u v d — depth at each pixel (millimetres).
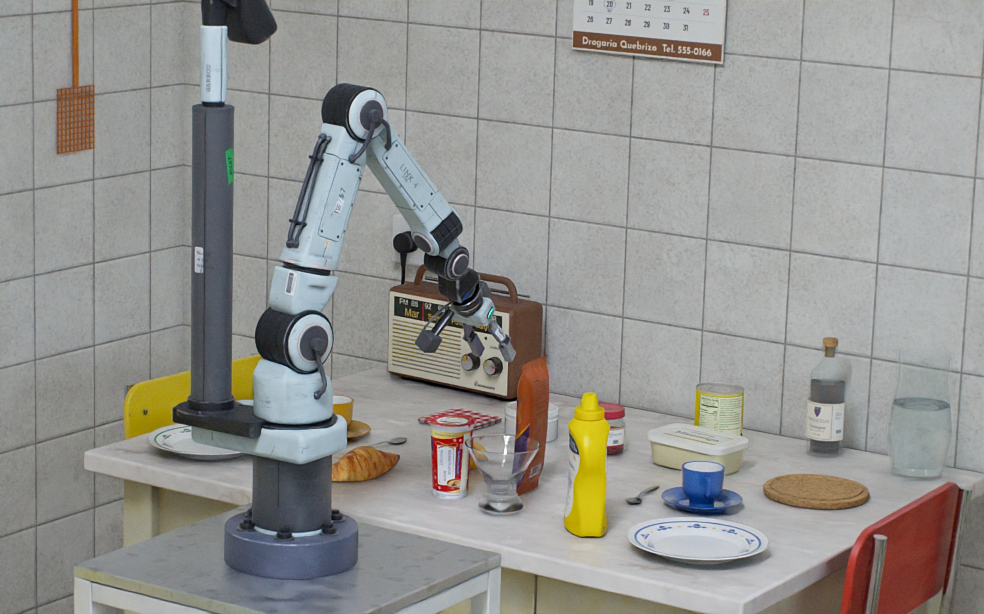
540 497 3666
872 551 3387
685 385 4177
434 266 3357
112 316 4605
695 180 4106
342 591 3142
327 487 3224
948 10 3818
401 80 4401
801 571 3366
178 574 3189
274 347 3172
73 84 4429
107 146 4530
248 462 3804
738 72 4032
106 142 4527
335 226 3187
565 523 3510
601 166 4202
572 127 4221
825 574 3427
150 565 3221
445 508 3597
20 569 4498
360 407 4151
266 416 3185
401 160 3247
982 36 3795
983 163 3825
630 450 3937
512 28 4257
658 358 4198
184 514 3824
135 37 4551
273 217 4608
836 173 3964
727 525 3499
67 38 4407
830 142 3961
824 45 3941
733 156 4061
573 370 4296
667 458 3833
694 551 3416
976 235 3850
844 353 4005
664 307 4176
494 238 4344
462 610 3556
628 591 3325
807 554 3435
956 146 3845
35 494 4503
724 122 4060
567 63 4207
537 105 4253
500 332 3477
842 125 3945
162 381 4113
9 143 4326
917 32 3852
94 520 4643
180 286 4751
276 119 4569
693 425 4100
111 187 4554
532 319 4209
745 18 4010
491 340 4198
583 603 3442
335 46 4469
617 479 3772
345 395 4227
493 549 3437
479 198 4348
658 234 4161
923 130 3871
